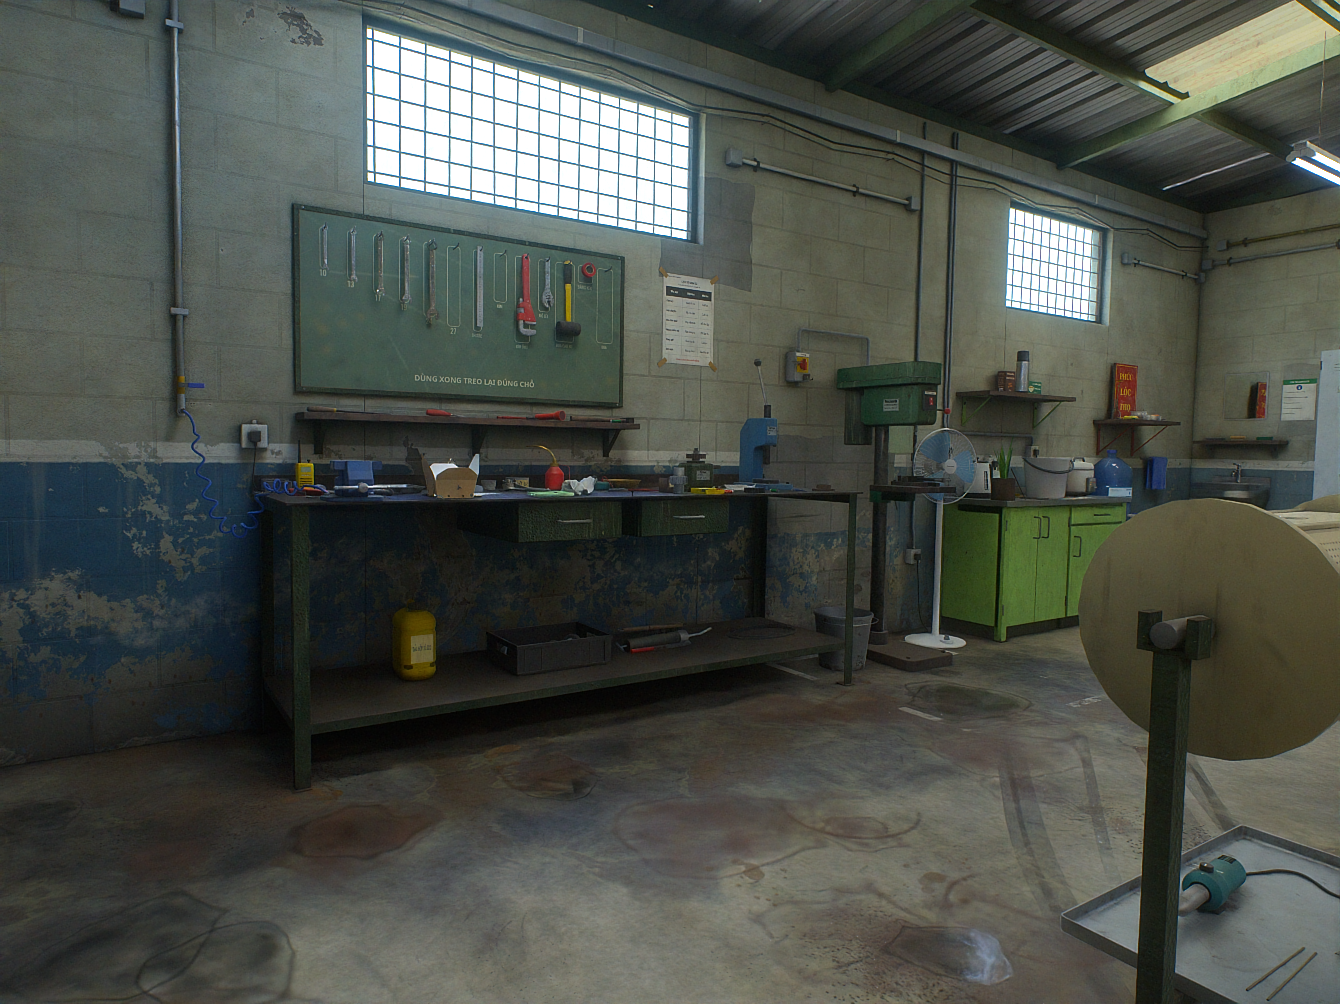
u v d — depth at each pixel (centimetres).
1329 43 438.0
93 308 279.1
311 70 311.0
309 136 312.0
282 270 309.6
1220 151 593.3
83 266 276.9
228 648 307.0
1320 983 139.1
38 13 266.8
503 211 354.6
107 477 283.9
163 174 287.6
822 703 356.8
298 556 253.6
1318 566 122.6
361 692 293.2
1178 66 475.7
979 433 532.7
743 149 421.3
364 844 223.9
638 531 321.5
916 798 259.6
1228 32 446.4
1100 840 233.0
